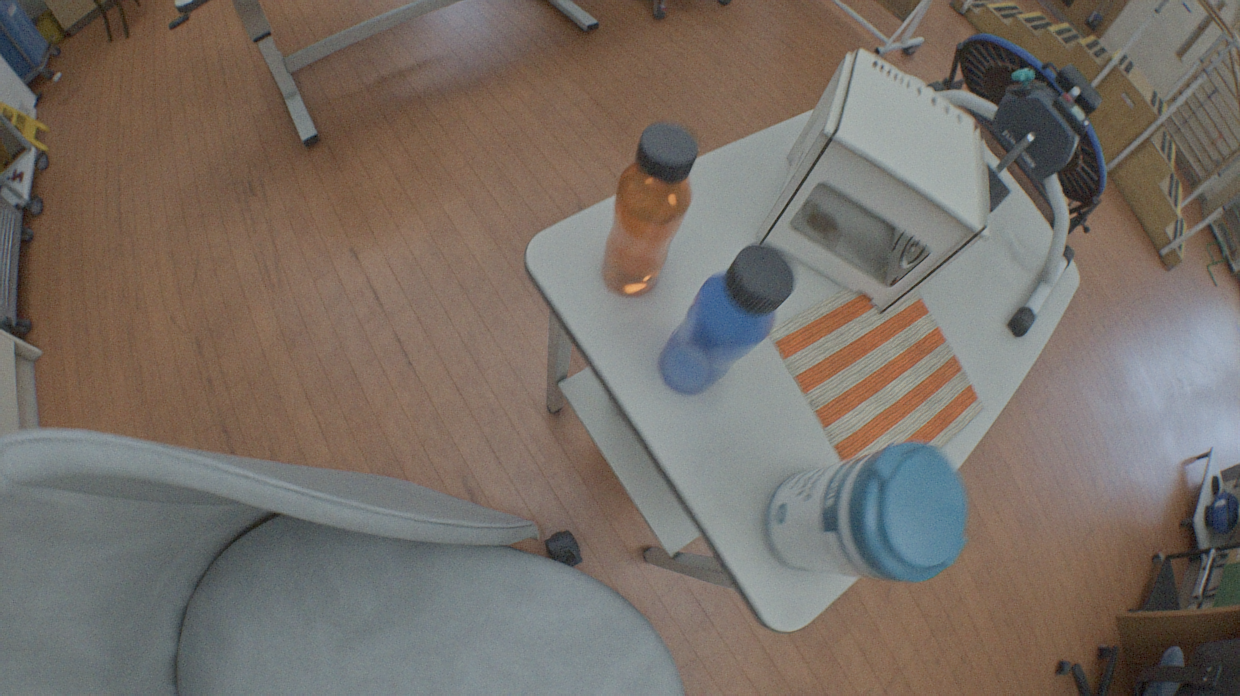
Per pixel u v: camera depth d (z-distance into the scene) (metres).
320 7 1.905
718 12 1.905
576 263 0.573
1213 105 1.410
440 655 0.559
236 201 1.492
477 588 0.593
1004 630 1.033
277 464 0.402
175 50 1.861
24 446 0.228
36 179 1.597
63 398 1.234
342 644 0.564
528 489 1.202
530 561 0.625
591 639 0.570
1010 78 1.133
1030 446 1.239
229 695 0.539
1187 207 1.924
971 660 1.012
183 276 1.392
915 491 0.291
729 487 0.489
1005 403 0.523
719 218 0.600
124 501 0.346
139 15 2.068
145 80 1.788
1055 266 0.535
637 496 0.910
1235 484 0.897
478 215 1.467
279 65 1.450
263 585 0.601
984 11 2.055
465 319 1.351
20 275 1.404
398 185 1.506
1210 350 1.426
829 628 1.078
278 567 0.609
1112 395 1.307
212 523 0.545
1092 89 0.403
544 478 1.212
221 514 0.524
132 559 0.444
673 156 0.361
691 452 0.501
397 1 1.895
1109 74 1.465
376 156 1.550
